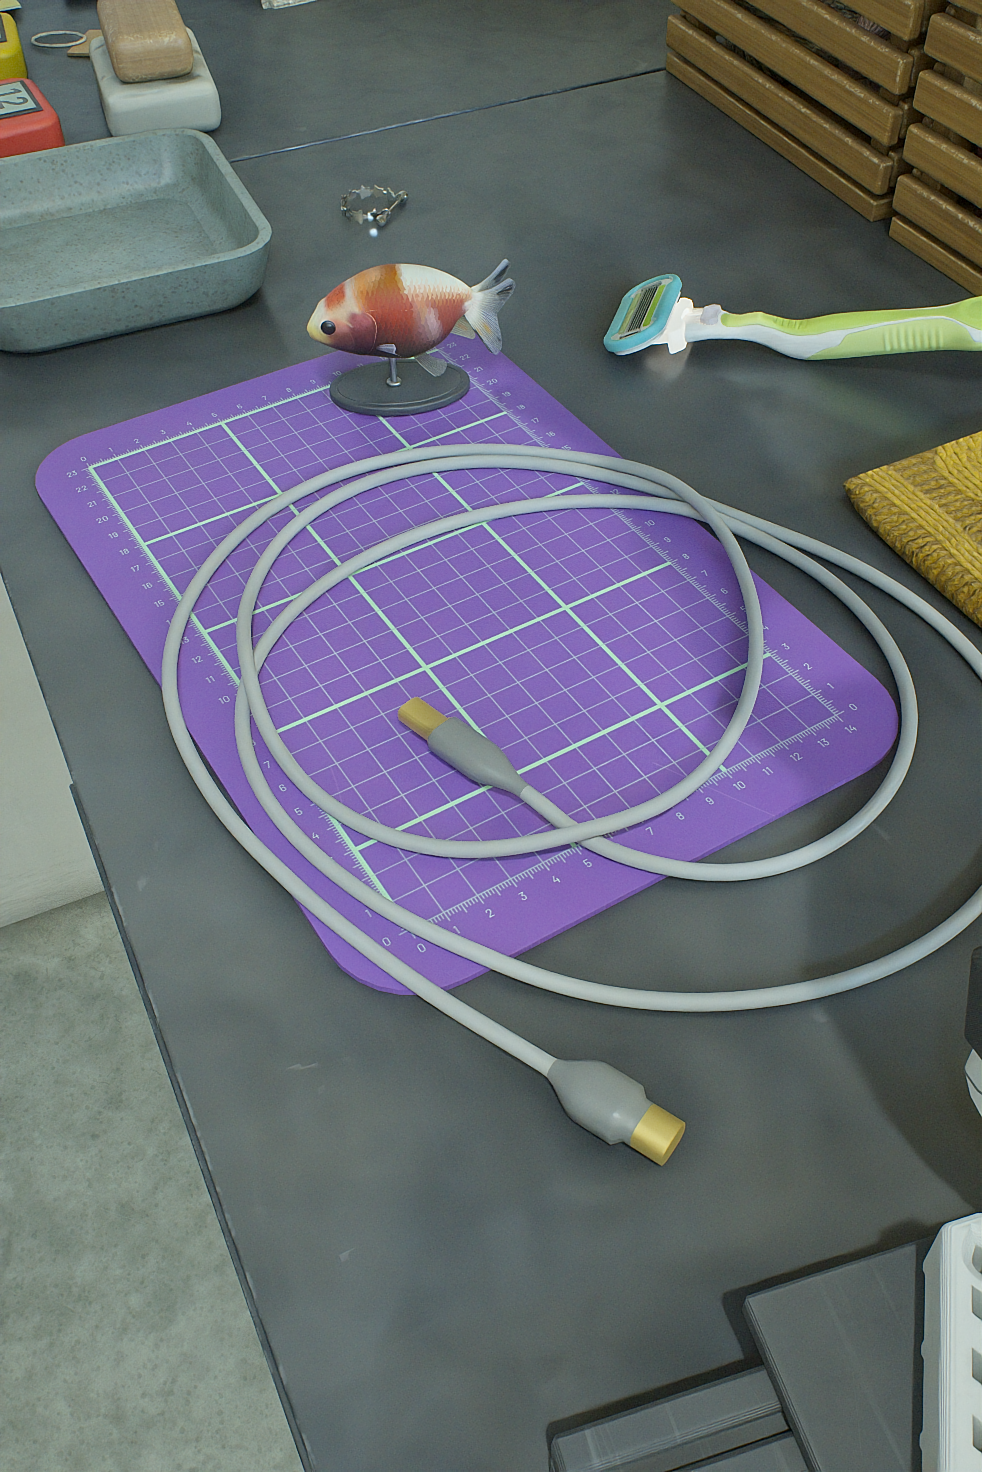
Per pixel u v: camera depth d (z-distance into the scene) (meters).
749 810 0.374
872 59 0.566
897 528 0.446
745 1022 0.332
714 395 0.513
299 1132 0.314
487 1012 0.335
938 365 0.525
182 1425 1.208
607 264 0.580
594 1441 0.250
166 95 0.652
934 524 0.446
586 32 0.752
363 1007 0.337
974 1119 0.314
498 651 0.418
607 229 0.601
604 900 0.355
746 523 0.456
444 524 0.454
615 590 0.436
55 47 0.745
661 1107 0.317
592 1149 0.311
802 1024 0.332
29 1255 1.312
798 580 0.442
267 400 0.511
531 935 0.348
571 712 0.400
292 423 0.501
